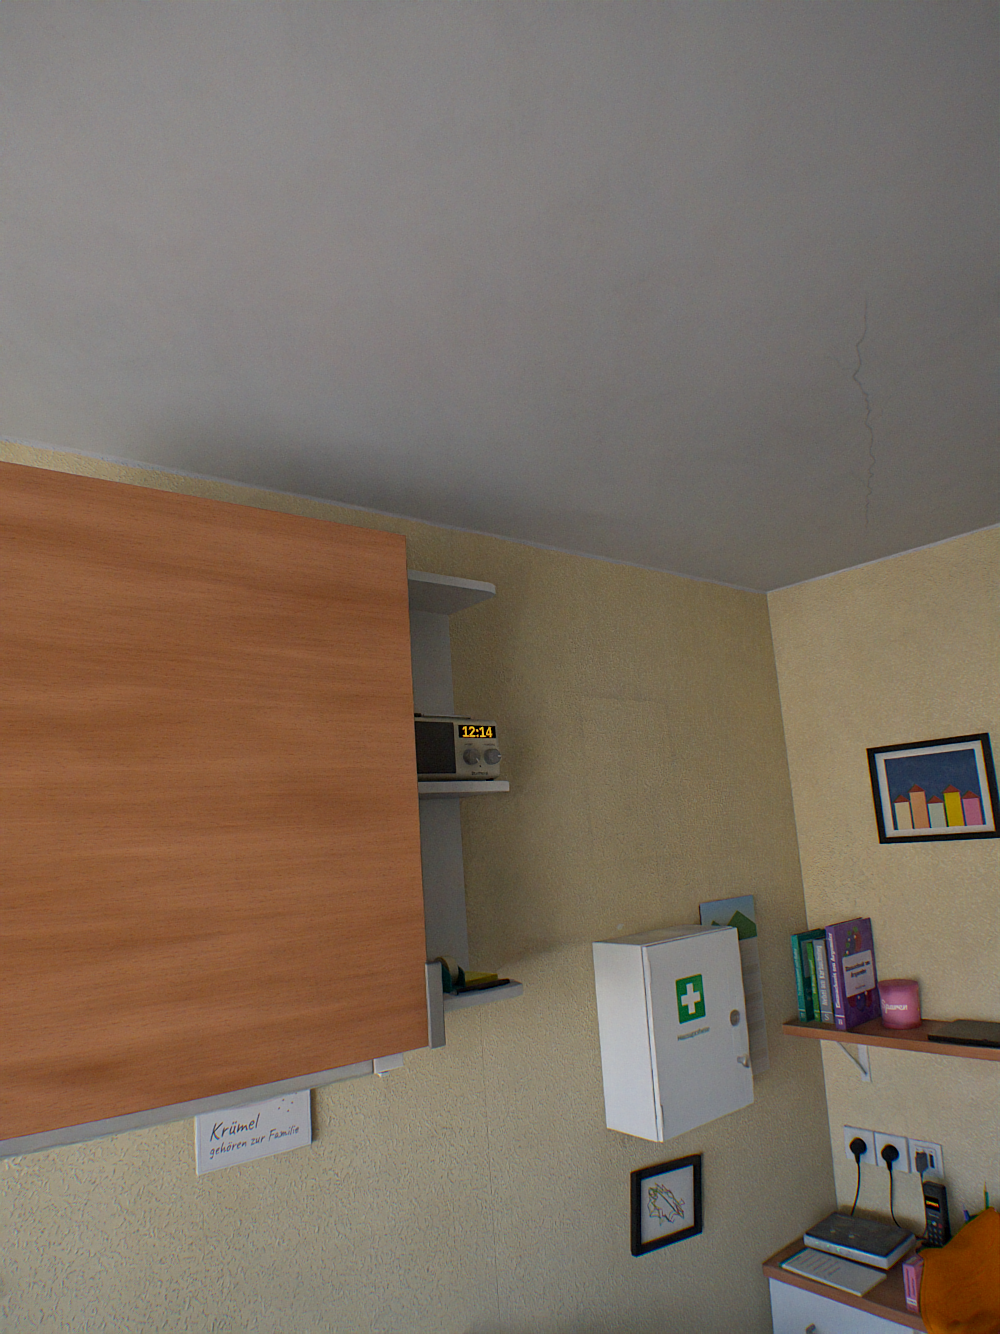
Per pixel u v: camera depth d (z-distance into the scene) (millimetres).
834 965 2013
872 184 858
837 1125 2160
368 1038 1088
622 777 1939
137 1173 1172
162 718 1006
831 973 2018
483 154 794
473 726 1510
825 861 2253
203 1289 1191
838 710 2257
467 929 1601
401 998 1129
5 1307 1038
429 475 1517
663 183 846
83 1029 887
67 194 799
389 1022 1111
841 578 2277
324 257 925
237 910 1017
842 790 2231
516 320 1068
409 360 1143
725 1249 1858
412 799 1201
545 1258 1562
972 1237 1746
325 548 1192
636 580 2104
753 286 1025
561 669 1885
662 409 1327
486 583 1552
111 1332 1106
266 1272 1251
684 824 2041
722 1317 1813
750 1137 1979
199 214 843
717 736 2186
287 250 909
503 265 960
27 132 721
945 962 1989
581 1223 1629
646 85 725
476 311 1044
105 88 686
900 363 1223
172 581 1046
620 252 949
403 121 749
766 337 1139
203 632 1058
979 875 1946
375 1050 1091
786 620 2400
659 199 868
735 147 801
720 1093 1726
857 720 2213
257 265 929
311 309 1016
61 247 871
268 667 1104
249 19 637
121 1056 905
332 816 1119
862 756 2195
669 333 1118
